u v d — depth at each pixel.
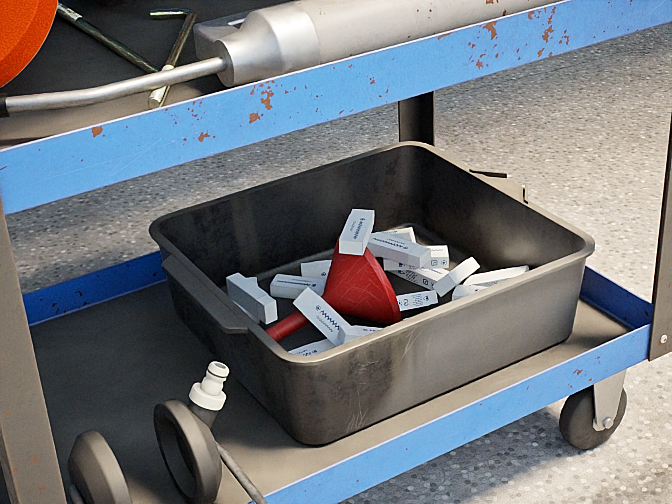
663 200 1.007
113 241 1.531
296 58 0.756
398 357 0.953
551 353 1.059
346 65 0.736
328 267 1.164
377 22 0.782
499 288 0.974
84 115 0.766
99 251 1.509
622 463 1.100
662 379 1.212
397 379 0.966
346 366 0.924
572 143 1.730
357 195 1.227
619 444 1.124
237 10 0.946
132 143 0.677
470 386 1.021
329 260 1.174
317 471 0.878
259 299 1.065
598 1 0.833
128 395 1.034
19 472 0.725
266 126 0.723
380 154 1.224
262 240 1.182
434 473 1.100
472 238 1.192
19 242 1.541
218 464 0.869
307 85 0.727
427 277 1.154
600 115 1.815
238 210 1.154
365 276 1.052
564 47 0.833
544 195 1.588
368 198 1.236
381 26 0.784
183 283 1.006
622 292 1.088
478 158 1.700
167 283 1.200
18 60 0.775
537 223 1.094
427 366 0.979
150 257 1.186
